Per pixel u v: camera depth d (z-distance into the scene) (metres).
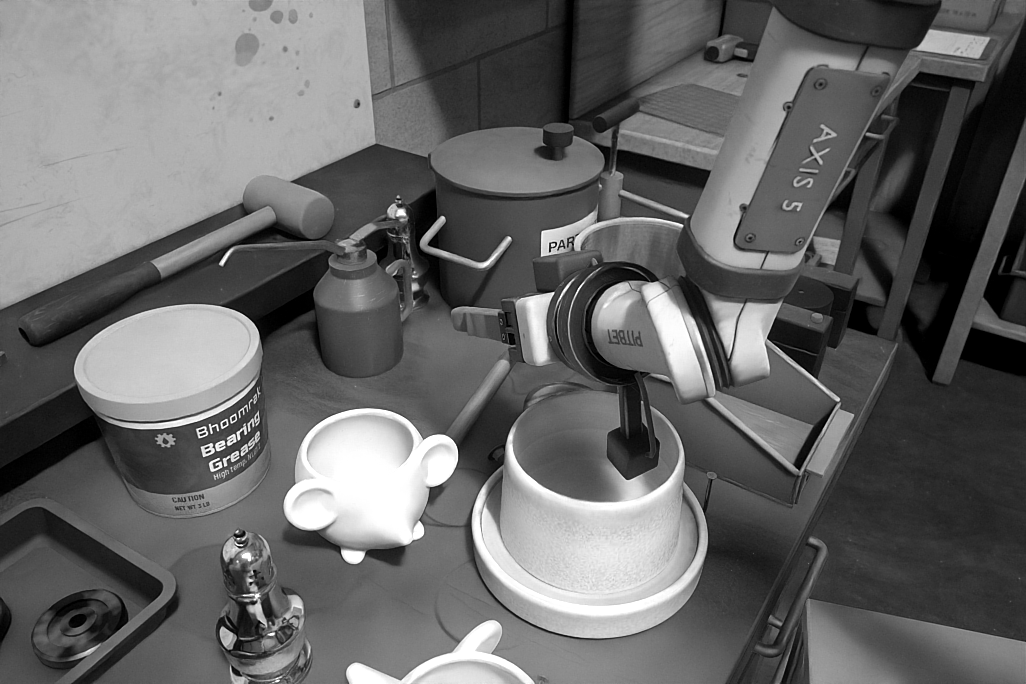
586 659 0.546
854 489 1.964
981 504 1.927
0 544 0.601
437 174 0.824
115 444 0.608
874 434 2.131
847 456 0.764
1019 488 1.972
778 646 0.688
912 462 2.044
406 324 0.879
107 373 0.600
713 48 1.866
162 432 0.589
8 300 0.783
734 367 0.378
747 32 1.974
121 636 0.522
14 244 0.771
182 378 0.595
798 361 0.774
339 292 0.759
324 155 1.068
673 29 1.801
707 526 0.645
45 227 0.790
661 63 1.805
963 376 2.343
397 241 0.864
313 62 1.004
